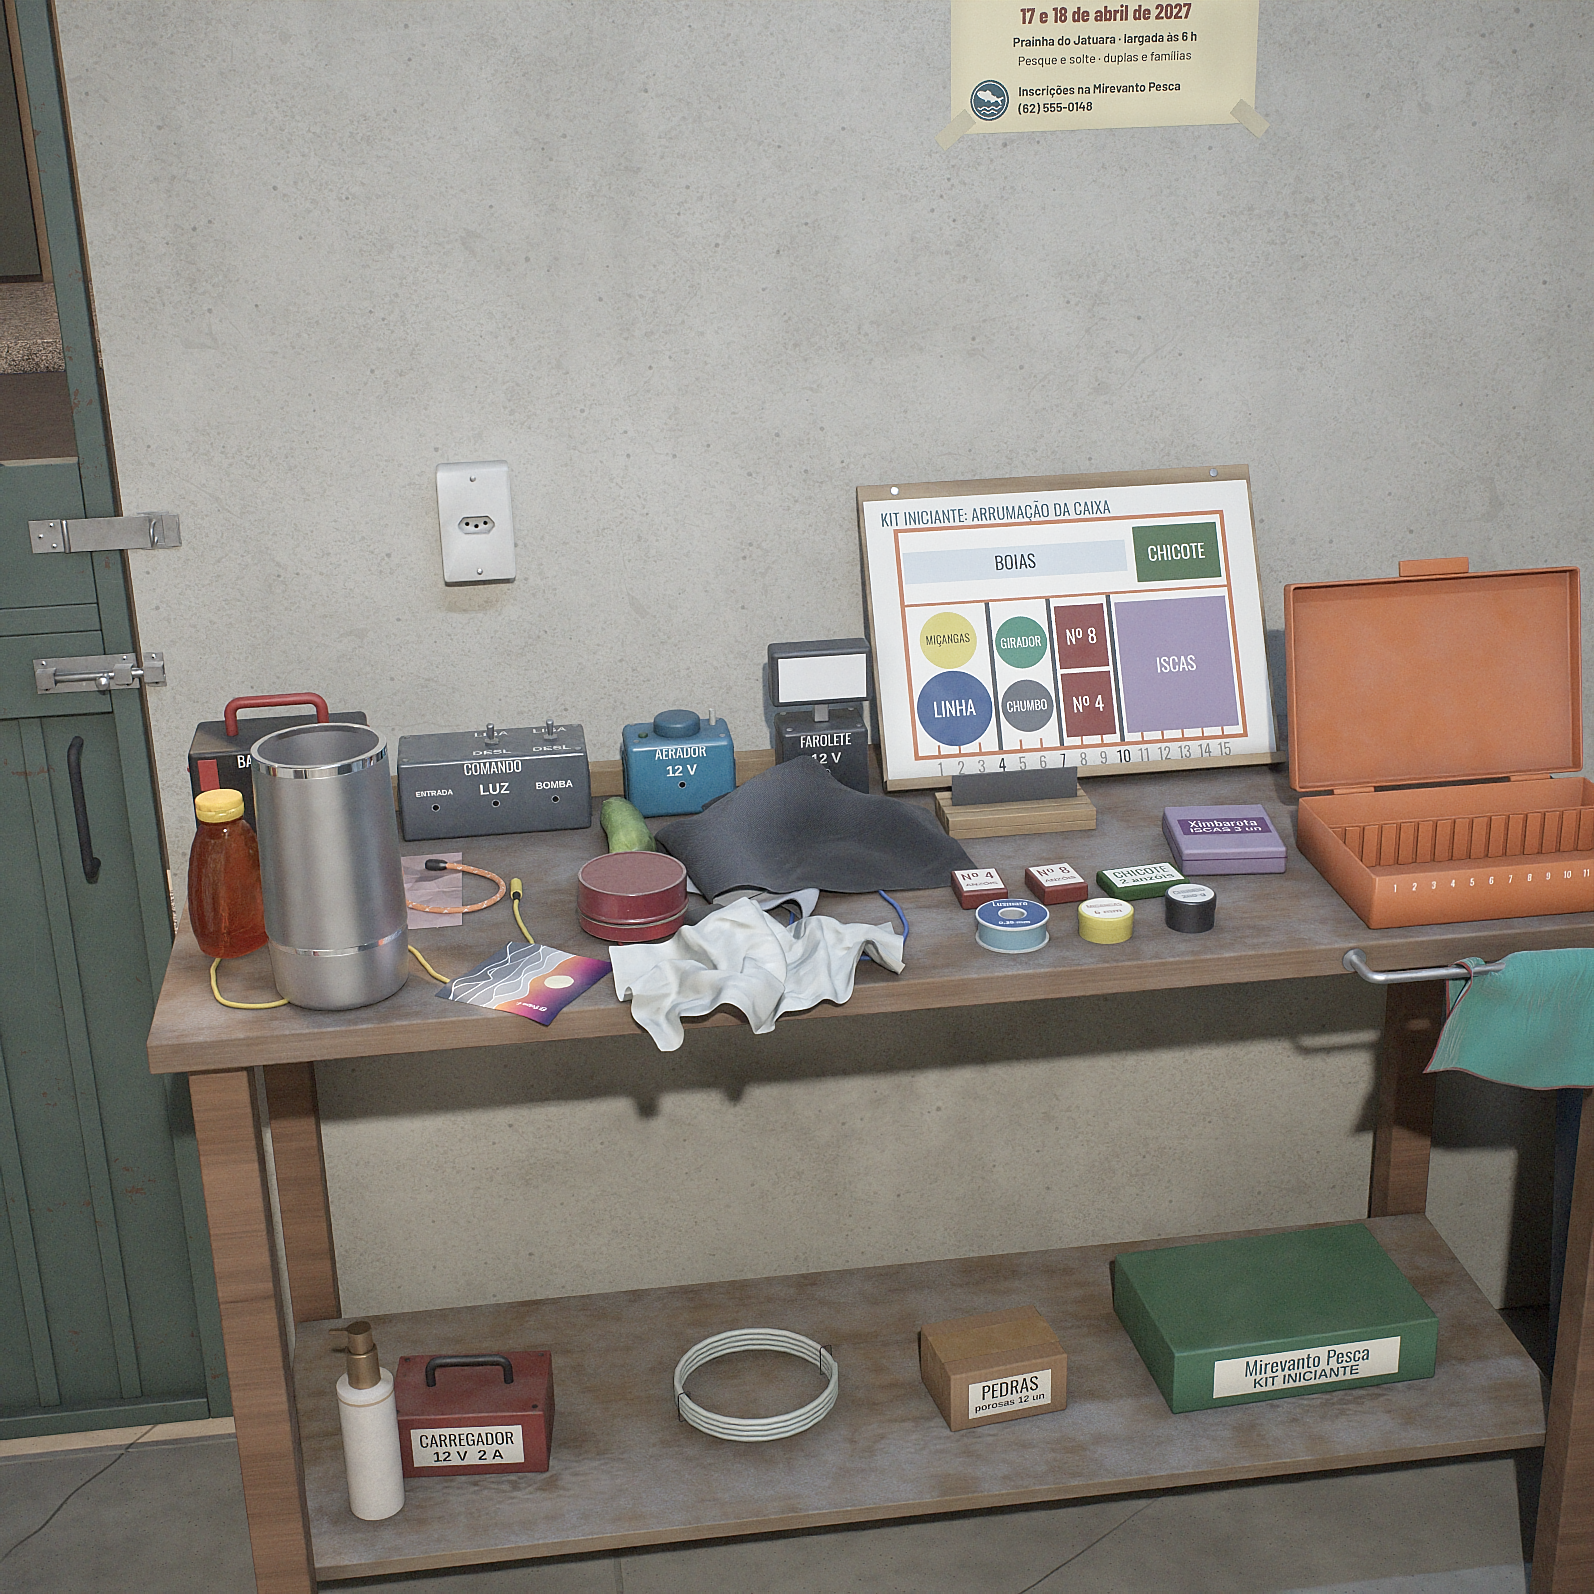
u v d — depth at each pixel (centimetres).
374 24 226.3
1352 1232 262.9
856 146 236.7
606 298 238.7
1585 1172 226.0
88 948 258.3
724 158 235.4
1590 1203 225.4
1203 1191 287.1
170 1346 277.4
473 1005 199.2
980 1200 283.2
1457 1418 242.8
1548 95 244.6
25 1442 281.0
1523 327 253.3
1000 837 231.7
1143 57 237.5
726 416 244.7
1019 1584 253.0
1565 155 247.2
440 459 242.2
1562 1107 268.3
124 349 233.9
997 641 246.2
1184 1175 285.9
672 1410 247.4
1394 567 261.2
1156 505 250.0
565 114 231.7
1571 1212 229.8
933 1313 263.1
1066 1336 258.3
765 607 252.7
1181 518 250.1
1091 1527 261.5
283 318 235.0
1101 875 218.8
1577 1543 239.0
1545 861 221.6
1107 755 245.9
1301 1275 255.0
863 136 236.5
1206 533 250.2
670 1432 243.8
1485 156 246.0
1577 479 260.5
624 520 247.2
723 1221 279.2
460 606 248.0
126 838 254.4
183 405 236.7
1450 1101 287.4
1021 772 233.9
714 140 234.6
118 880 255.9
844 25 232.4
